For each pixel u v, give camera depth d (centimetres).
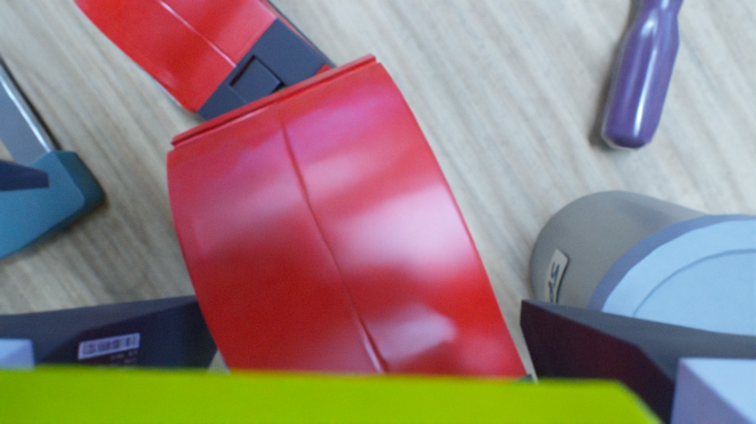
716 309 14.7
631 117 21.9
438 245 8.4
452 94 24.9
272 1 24.9
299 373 8.5
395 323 8.5
